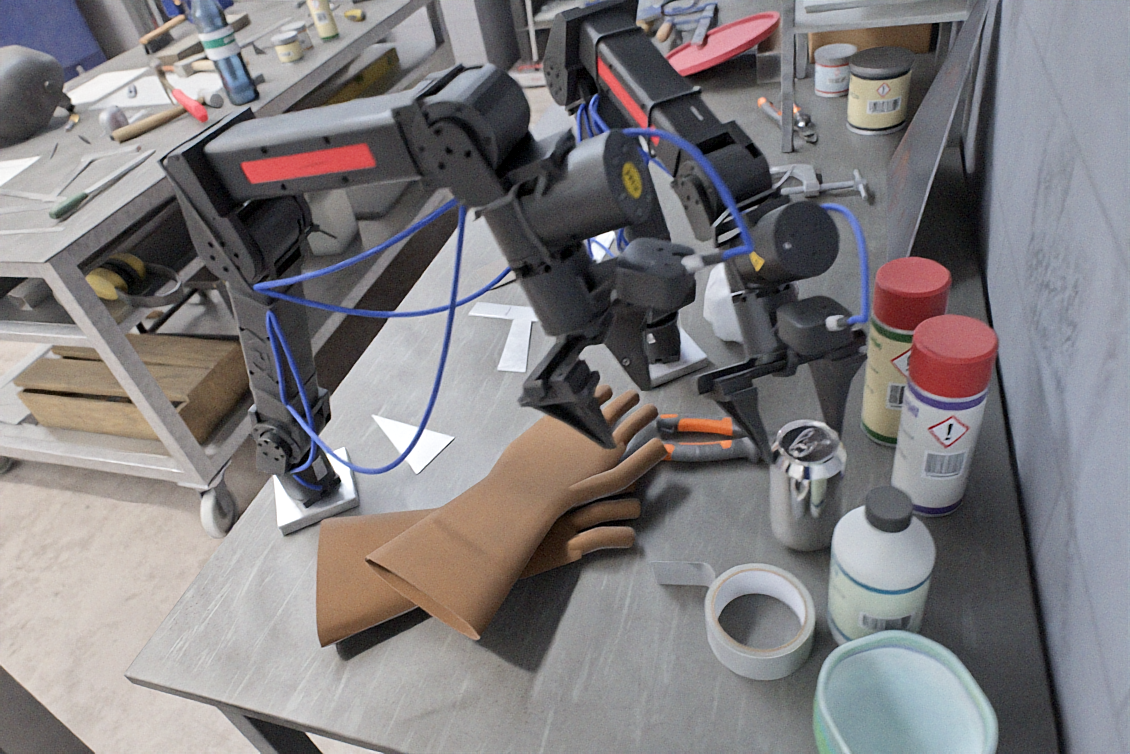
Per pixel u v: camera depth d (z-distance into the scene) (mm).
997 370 912
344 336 2812
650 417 862
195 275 2262
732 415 703
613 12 753
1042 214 751
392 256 2786
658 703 650
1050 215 722
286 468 832
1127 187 529
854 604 605
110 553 2168
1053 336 686
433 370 1066
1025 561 690
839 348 694
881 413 795
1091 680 537
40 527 2305
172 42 2925
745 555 747
